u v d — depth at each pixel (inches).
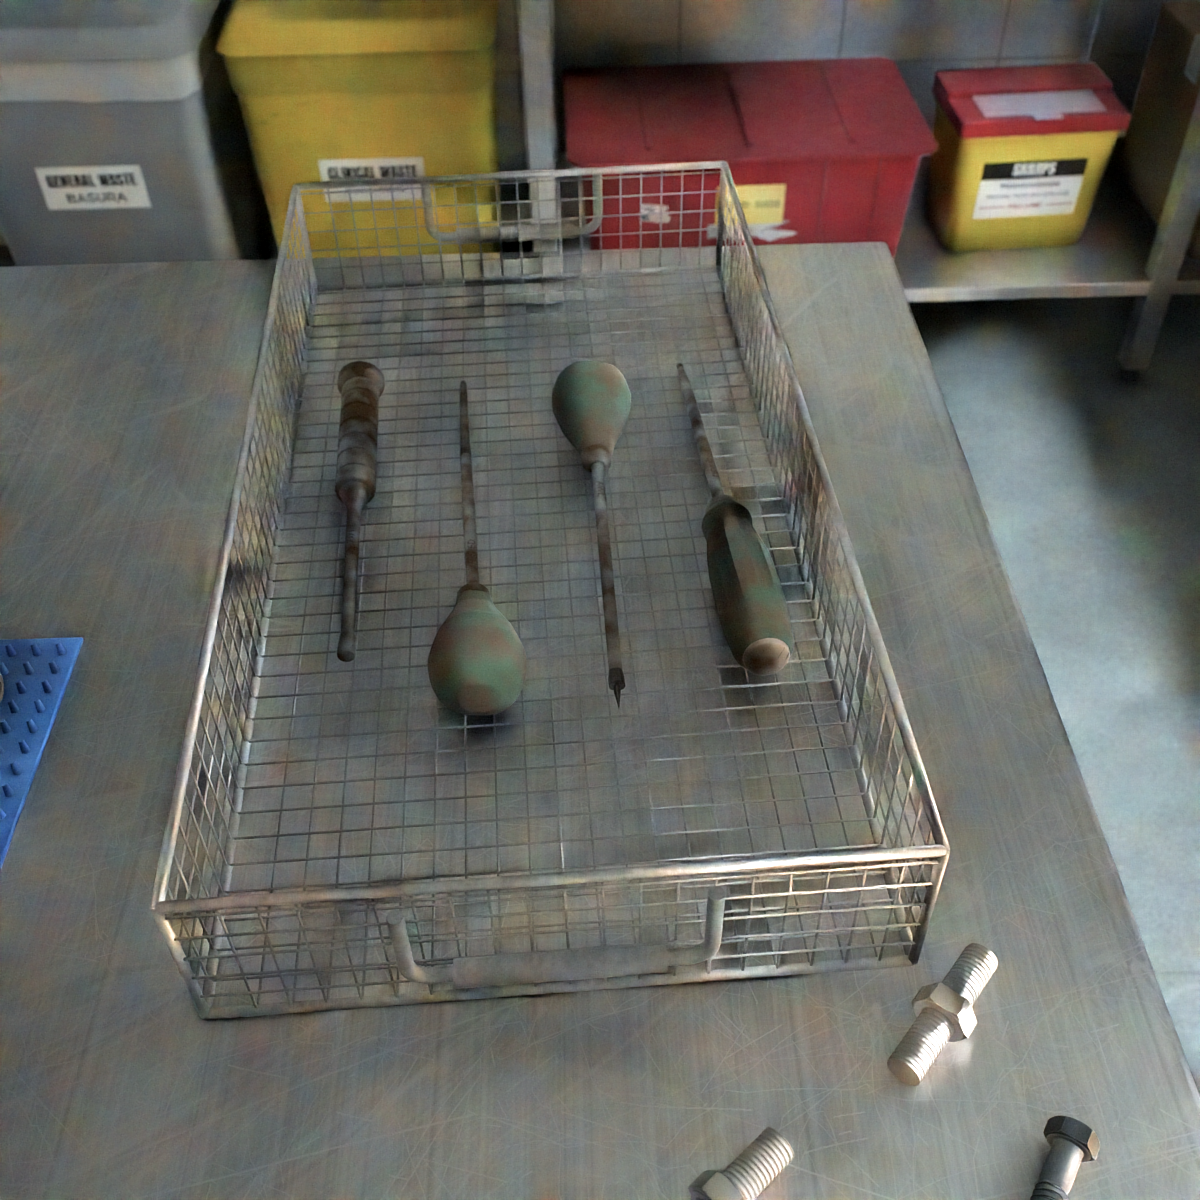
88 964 18.31
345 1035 17.46
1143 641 72.06
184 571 24.14
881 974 17.94
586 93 87.52
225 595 23.66
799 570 23.71
